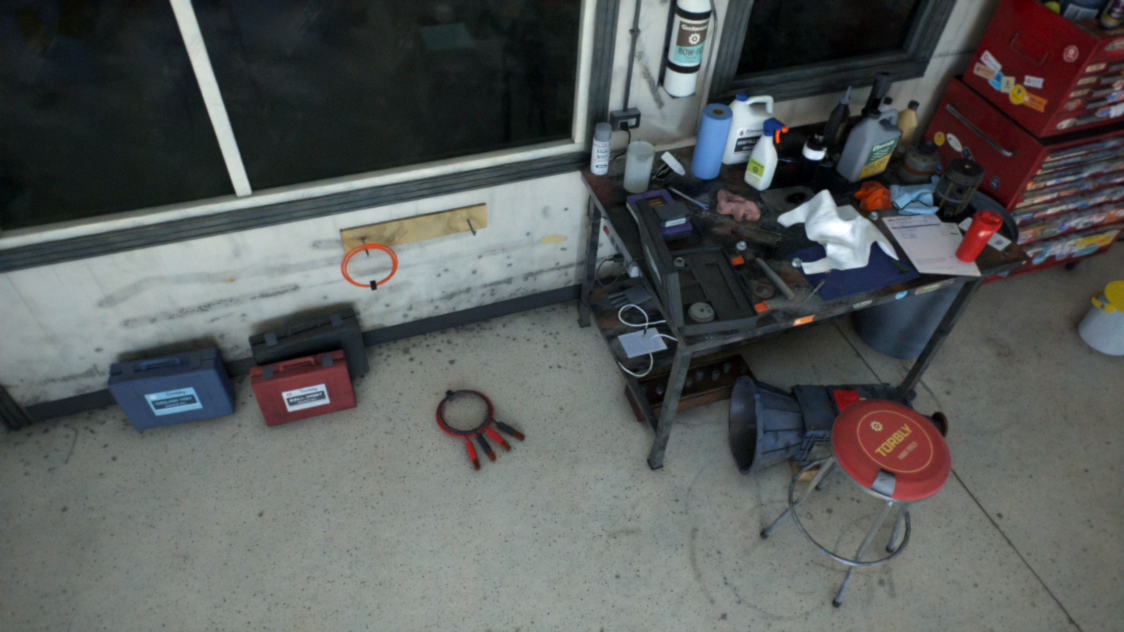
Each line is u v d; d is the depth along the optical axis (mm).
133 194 4059
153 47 5060
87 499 2879
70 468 2963
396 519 2883
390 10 5582
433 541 2831
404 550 2802
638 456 3124
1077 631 2734
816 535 2928
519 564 2788
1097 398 3457
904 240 2766
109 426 3097
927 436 2409
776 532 2927
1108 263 4085
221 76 4871
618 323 3337
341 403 3161
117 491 2907
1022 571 2875
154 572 2705
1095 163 3236
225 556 2755
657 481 3050
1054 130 3060
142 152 4304
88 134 4388
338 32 5327
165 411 3041
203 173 4208
